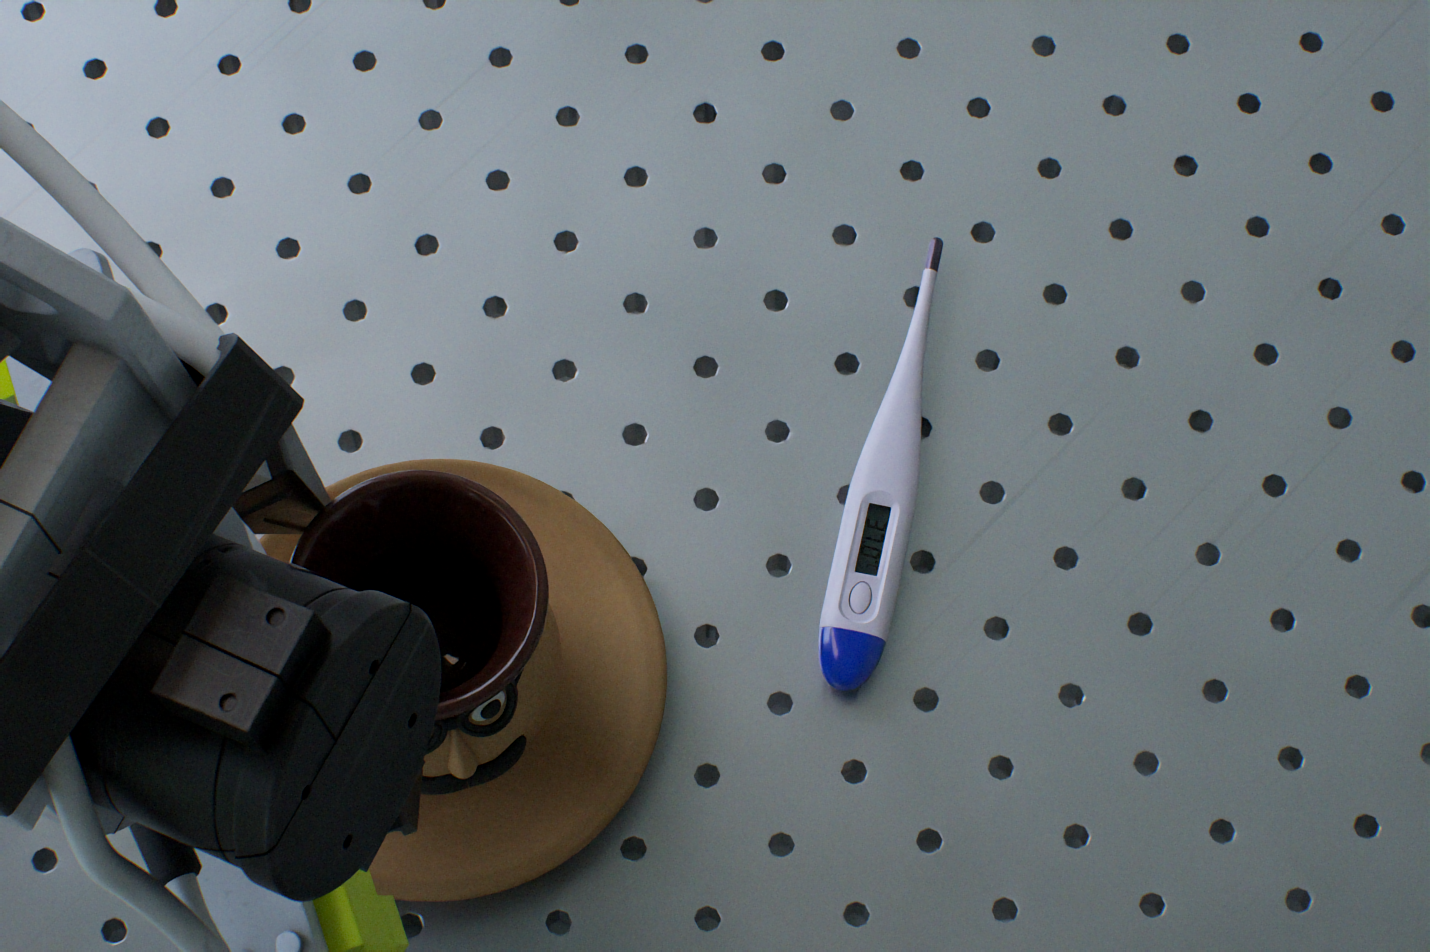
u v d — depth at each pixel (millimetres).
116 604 594
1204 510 889
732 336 904
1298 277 912
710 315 906
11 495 592
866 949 849
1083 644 876
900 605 879
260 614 605
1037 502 889
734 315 906
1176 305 908
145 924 849
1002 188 920
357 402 897
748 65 932
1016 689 872
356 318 918
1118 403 899
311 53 932
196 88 928
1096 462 893
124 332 589
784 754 866
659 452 893
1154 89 930
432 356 902
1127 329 906
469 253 912
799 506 888
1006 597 880
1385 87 931
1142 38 936
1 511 591
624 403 898
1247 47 935
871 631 866
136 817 631
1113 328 906
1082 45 935
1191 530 887
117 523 594
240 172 920
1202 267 912
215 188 923
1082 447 894
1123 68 932
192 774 613
